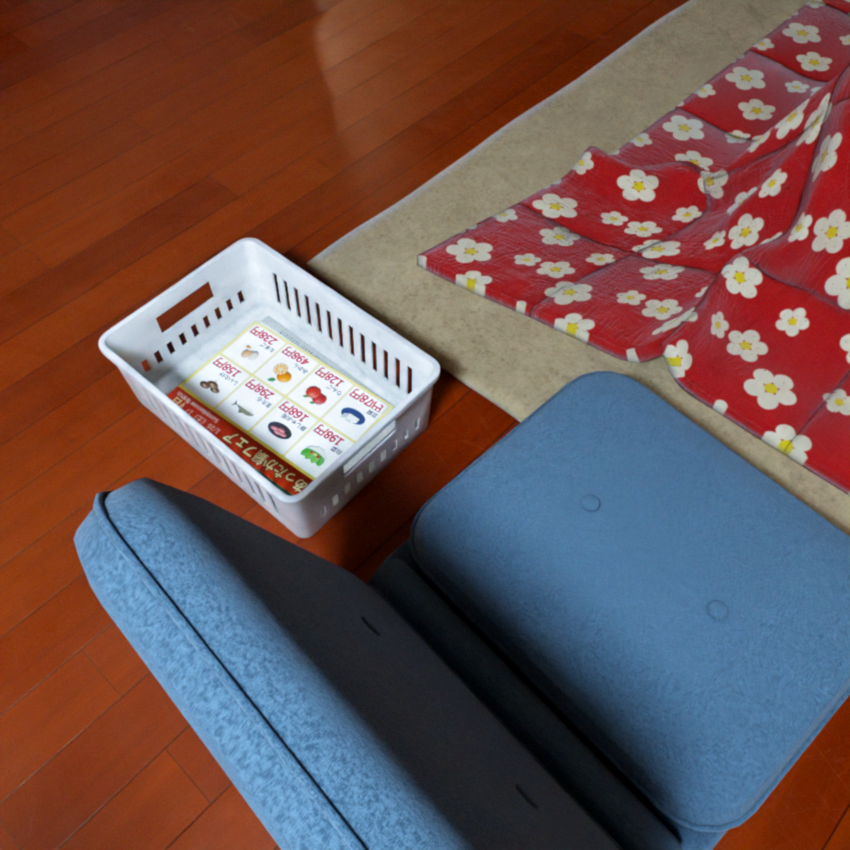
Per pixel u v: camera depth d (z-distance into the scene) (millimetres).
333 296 1066
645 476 932
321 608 565
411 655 695
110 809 832
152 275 1255
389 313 1193
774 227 1155
